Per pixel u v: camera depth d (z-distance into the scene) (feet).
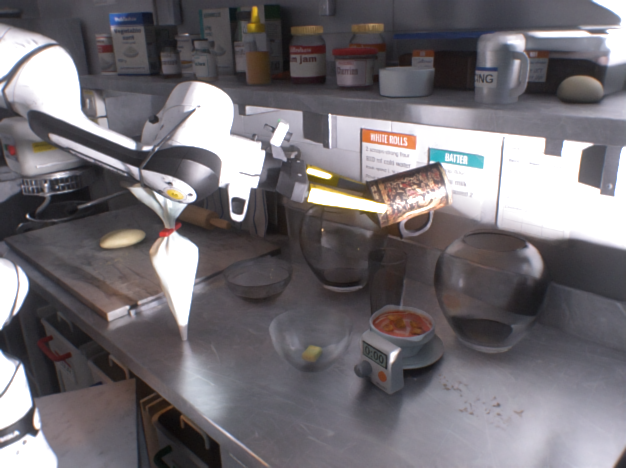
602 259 3.516
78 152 2.367
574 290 3.638
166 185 2.340
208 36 5.220
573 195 3.524
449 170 4.136
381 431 2.890
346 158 4.883
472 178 4.014
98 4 7.345
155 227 5.864
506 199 3.866
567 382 3.232
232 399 3.182
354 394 3.190
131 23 5.388
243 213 2.859
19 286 3.002
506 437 2.818
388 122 4.445
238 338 3.816
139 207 6.568
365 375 3.224
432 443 2.795
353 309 4.157
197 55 4.464
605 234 3.461
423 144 4.259
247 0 5.258
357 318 4.026
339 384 3.284
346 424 2.950
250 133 5.777
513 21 3.516
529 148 3.648
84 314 4.219
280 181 2.762
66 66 2.375
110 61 5.691
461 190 4.108
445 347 3.626
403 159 4.416
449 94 3.201
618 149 3.175
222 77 5.000
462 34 3.212
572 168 3.483
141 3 6.617
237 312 4.171
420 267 4.524
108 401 3.819
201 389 3.281
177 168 2.283
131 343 3.798
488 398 3.117
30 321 6.068
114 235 5.307
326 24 4.634
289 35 4.981
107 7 7.237
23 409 2.995
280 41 4.846
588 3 3.182
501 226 3.950
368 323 3.953
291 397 3.182
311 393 3.211
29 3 14.239
